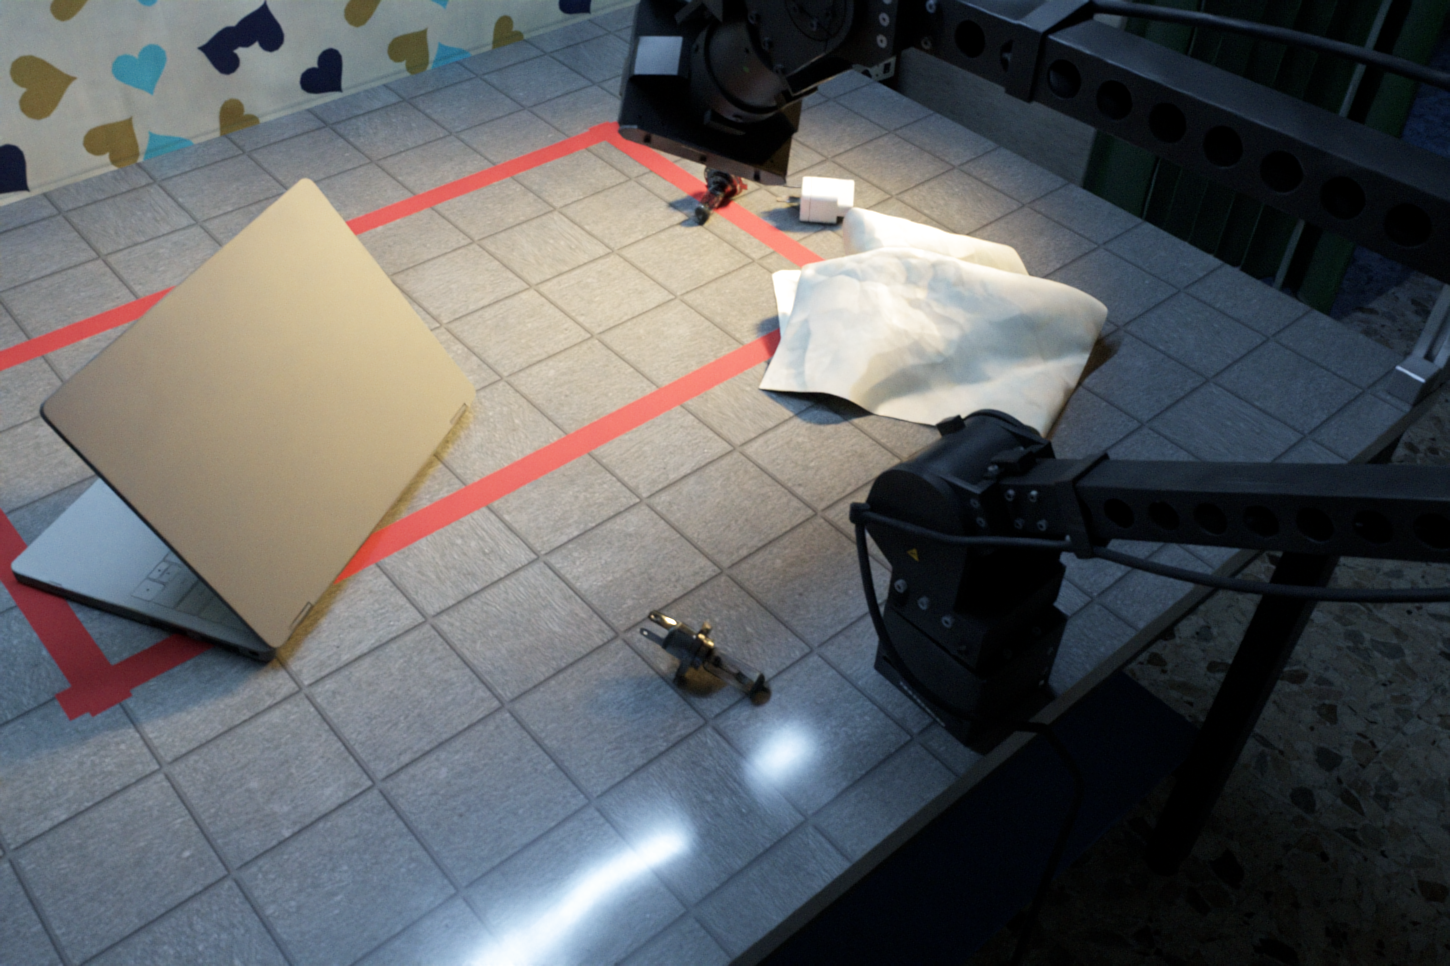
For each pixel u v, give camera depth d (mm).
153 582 906
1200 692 1892
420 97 1452
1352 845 1716
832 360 1090
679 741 841
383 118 1415
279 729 837
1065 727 1552
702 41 755
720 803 809
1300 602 1310
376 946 734
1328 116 540
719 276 1221
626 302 1186
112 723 836
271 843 778
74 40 1229
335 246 977
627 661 887
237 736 832
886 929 1358
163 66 1298
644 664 886
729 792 815
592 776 820
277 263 931
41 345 1112
